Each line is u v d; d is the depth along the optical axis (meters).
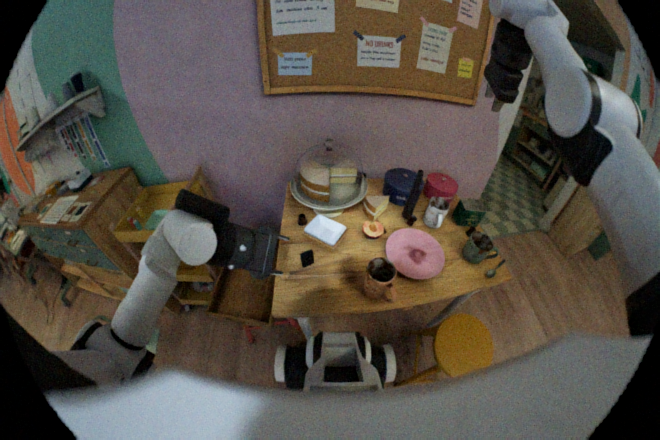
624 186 0.064
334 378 0.395
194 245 0.257
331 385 0.321
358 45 0.597
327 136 0.835
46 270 0.929
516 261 1.384
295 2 0.486
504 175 2.480
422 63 0.639
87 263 0.609
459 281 0.550
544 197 2.107
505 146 2.914
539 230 1.642
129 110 0.620
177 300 1.081
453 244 0.662
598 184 0.097
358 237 0.692
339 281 0.567
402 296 0.527
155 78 0.570
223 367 0.866
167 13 0.424
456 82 0.684
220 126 0.754
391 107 0.767
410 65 0.646
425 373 0.662
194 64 0.576
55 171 0.670
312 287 0.551
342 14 0.525
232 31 0.528
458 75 0.664
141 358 0.185
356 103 0.751
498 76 0.314
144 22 0.414
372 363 0.753
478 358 0.570
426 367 0.891
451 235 0.694
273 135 0.810
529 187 2.278
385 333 1.067
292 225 0.729
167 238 0.269
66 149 0.566
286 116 0.763
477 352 0.589
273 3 0.480
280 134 0.810
